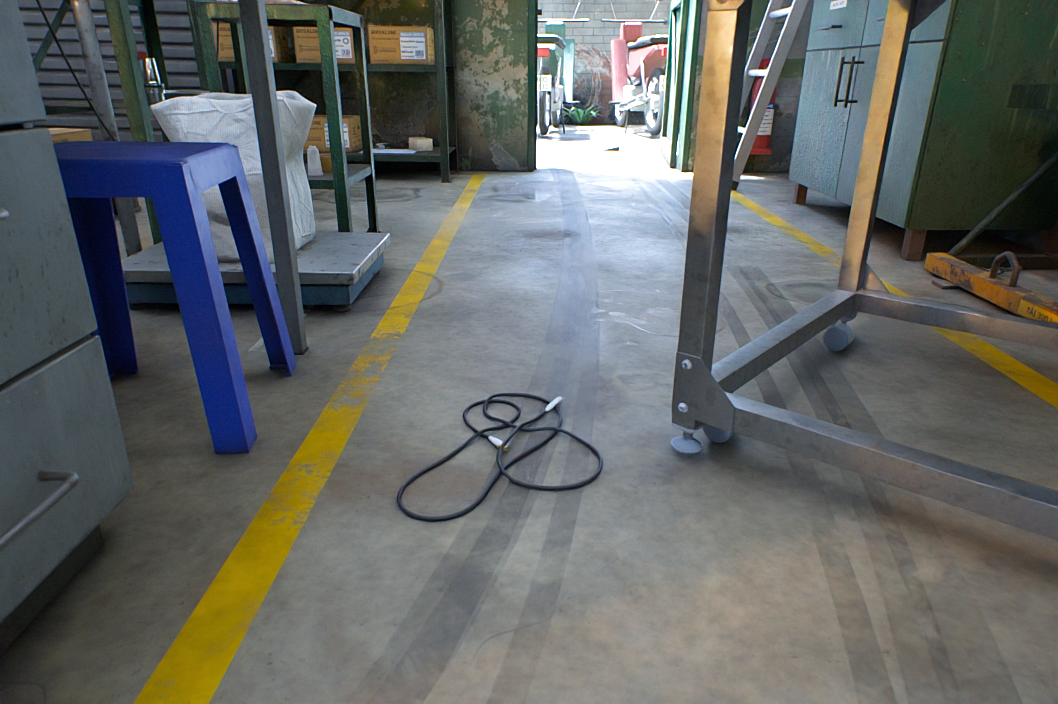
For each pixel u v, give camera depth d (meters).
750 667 0.726
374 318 1.729
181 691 0.697
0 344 0.667
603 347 1.557
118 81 4.054
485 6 3.946
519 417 1.239
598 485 1.038
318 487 1.029
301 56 3.690
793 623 0.784
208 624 0.778
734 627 0.777
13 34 0.685
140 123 1.997
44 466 0.726
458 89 4.101
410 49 3.669
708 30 0.903
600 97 7.883
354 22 2.253
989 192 2.194
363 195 3.414
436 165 4.256
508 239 2.551
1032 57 2.058
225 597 0.817
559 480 1.049
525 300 1.873
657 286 2.002
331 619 0.784
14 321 0.684
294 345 1.499
